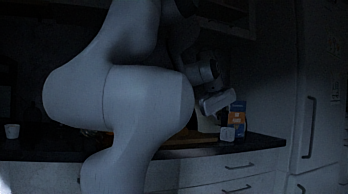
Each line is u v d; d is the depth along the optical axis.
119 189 0.291
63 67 0.318
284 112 1.125
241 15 1.375
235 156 0.964
